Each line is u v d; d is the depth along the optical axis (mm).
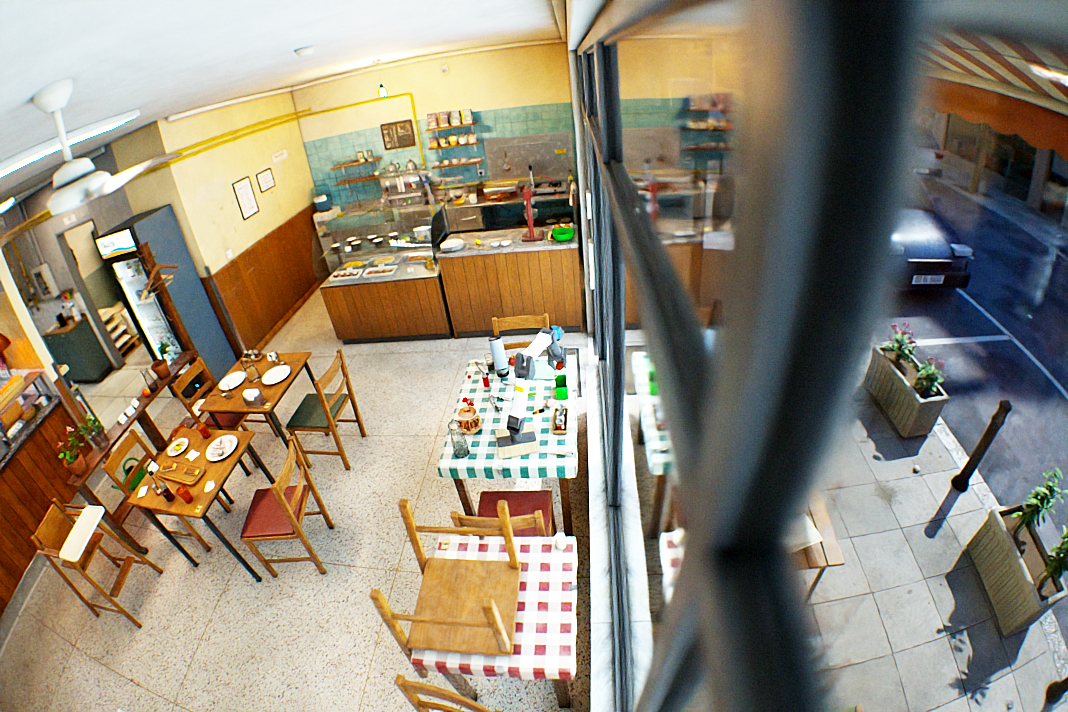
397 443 3559
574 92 3365
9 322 2480
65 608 2115
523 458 2314
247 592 2459
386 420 3801
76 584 2321
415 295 4457
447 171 6034
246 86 3280
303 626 2282
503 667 1447
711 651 268
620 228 909
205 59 1431
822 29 127
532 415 2576
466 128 5690
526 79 5297
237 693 1884
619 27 650
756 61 164
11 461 2288
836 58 133
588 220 3971
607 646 1688
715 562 298
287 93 5337
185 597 2385
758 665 231
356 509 3027
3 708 1171
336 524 2923
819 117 146
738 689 221
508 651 1444
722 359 265
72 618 2062
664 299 592
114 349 4977
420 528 1655
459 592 1671
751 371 216
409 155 5923
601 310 3044
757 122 176
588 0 640
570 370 2884
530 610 1633
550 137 5700
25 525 2309
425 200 5915
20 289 4318
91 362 4671
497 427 2522
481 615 1583
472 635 1516
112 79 1031
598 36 995
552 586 1713
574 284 4310
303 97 5466
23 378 2538
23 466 2423
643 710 621
